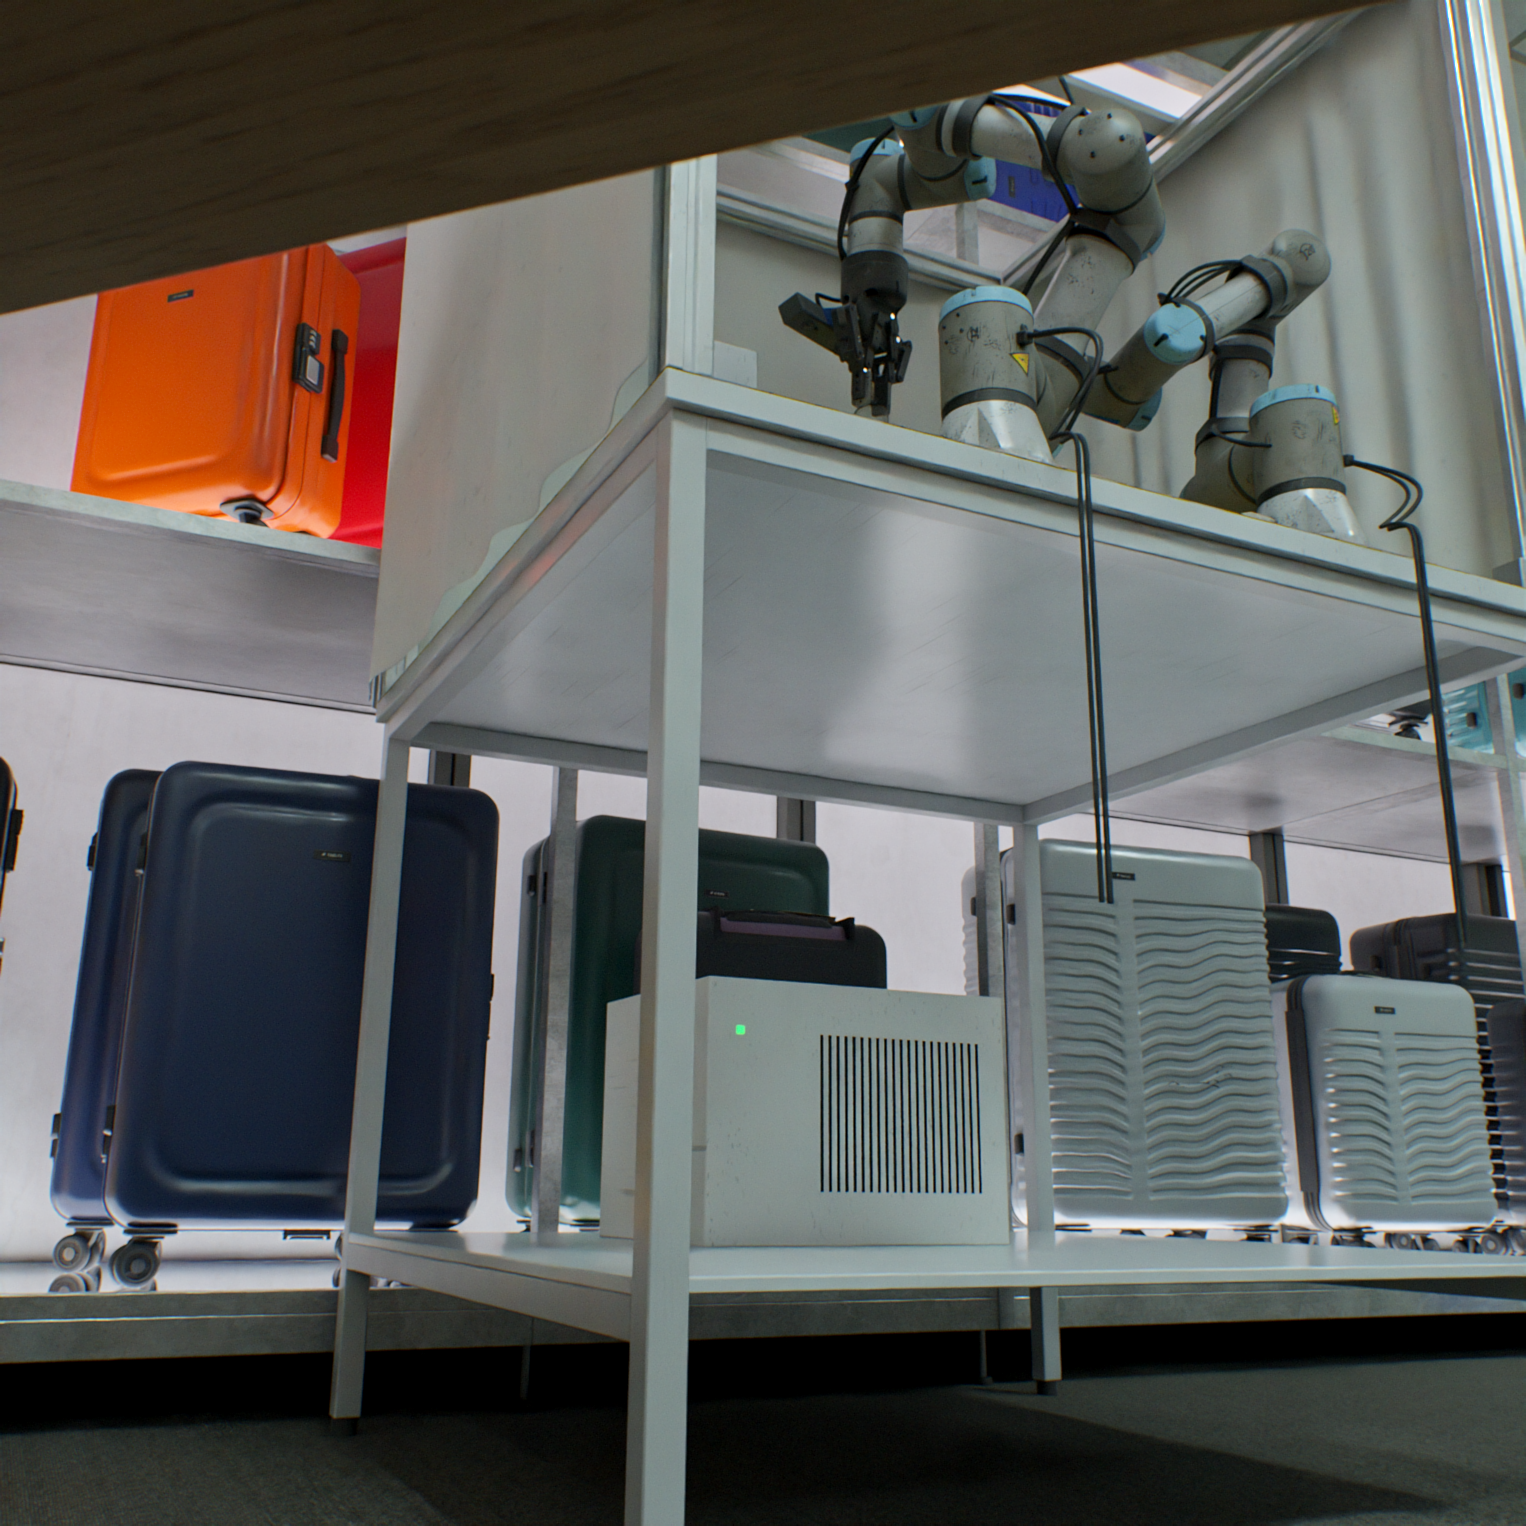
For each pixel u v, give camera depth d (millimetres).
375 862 1935
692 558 1150
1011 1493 1473
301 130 325
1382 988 2820
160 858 1945
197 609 2278
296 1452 1642
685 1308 1007
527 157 332
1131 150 1450
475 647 1627
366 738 2756
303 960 1972
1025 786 2279
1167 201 2349
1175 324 1602
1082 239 1543
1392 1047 2793
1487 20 1808
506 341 1536
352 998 1982
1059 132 1481
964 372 1412
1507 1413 2050
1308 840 3680
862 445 1236
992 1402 2090
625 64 304
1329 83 2069
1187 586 1514
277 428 2133
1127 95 3177
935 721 1965
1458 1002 2883
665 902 1071
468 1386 2181
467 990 2039
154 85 312
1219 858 2714
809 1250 1475
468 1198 1973
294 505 2162
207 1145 1876
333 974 1981
